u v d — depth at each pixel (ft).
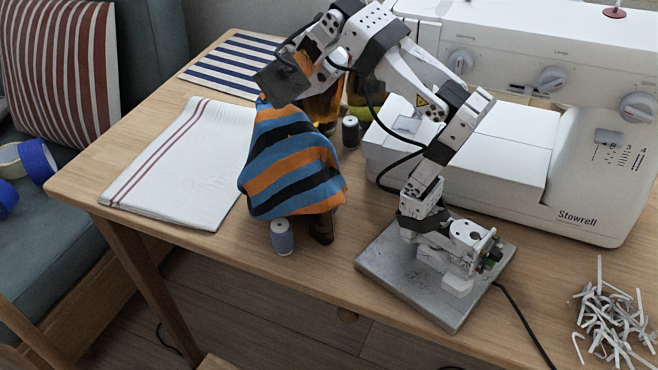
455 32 1.832
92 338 4.110
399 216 1.948
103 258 4.016
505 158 2.134
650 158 1.819
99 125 4.029
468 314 1.903
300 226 2.303
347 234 2.255
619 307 1.868
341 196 1.992
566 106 2.759
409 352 4.353
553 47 1.717
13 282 3.408
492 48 1.808
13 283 3.402
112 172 2.636
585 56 1.689
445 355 4.318
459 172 2.152
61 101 3.932
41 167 3.841
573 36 1.704
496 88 1.916
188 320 4.683
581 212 2.021
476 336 1.869
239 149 2.696
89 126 4.020
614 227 2.001
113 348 4.512
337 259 2.157
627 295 1.912
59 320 3.722
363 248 2.194
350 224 2.298
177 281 5.009
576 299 1.962
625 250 2.121
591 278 2.029
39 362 3.651
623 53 1.640
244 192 2.173
